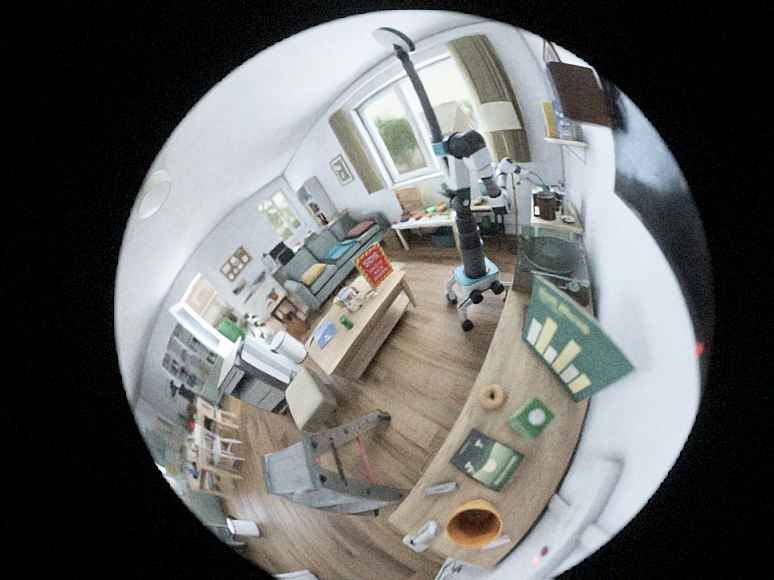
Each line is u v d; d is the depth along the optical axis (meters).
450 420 0.994
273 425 1.406
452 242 2.114
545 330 0.406
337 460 0.487
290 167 2.641
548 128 0.472
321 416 1.055
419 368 1.326
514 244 1.779
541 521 0.152
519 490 0.265
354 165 2.036
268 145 1.245
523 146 0.970
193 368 1.829
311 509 0.682
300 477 0.359
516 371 0.509
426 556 0.336
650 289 0.146
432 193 2.089
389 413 1.167
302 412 1.006
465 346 1.298
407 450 0.945
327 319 1.462
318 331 1.405
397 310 1.641
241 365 0.993
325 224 3.558
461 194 0.748
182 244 1.035
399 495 0.579
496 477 0.315
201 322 2.102
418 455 0.902
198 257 1.831
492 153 1.210
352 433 0.709
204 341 1.841
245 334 3.760
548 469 0.269
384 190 2.401
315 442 0.476
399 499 0.535
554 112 0.329
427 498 0.339
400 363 1.418
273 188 2.910
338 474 0.433
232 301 2.847
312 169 2.523
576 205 0.785
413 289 1.952
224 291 2.622
